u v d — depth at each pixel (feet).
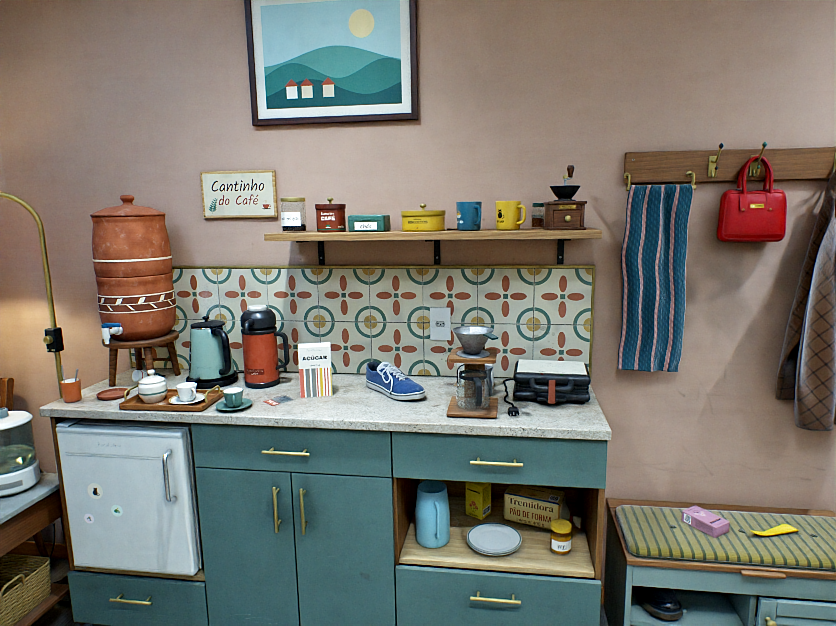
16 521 5.977
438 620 5.821
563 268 6.489
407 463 5.570
